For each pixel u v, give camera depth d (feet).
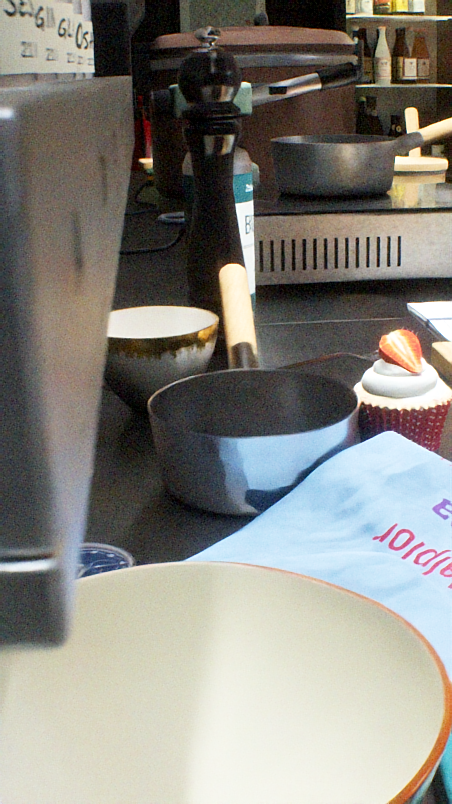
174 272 4.118
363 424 2.172
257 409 2.201
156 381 2.331
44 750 1.049
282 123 5.616
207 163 2.773
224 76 2.675
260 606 1.148
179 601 1.162
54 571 0.347
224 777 1.101
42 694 1.076
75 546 0.399
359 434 2.284
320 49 5.577
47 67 1.303
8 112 0.295
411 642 1.002
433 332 3.082
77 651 1.117
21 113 0.300
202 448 1.825
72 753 1.072
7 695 1.037
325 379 2.113
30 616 0.351
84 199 0.562
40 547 0.342
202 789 1.095
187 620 1.161
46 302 0.343
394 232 3.575
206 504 1.881
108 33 6.734
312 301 3.548
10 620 0.351
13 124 0.296
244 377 2.186
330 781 1.034
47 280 0.349
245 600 1.153
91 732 1.098
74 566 0.389
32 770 1.020
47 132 0.368
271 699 1.126
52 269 0.368
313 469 1.850
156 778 1.099
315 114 5.679
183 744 1.125
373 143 3.761
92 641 1.128
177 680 1.150
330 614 1.103
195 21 16.584
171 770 1.107
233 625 1.155
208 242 2.831
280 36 5.480
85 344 0.519
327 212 3.559
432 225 3.576
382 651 1.042
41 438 0.330
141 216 5.702
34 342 0.319
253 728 1.122
